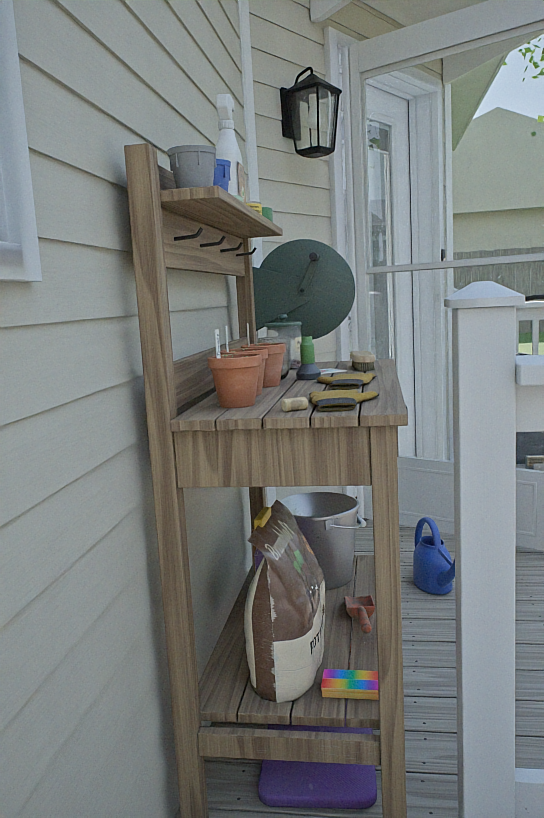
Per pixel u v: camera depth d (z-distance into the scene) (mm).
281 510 1539
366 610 1681
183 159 1220
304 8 2680
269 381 1556
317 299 2223
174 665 1289
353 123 2839
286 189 2654
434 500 2882
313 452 1188
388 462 1162
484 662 1174
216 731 1315
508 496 1121
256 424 1171
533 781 1226
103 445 1095
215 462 1218
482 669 1176
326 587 1866
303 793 1404
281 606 1336
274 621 1340
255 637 1363
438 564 2324
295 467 1197
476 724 1195
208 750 1317
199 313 1732
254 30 2455
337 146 2858
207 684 1442
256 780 1491
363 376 1530
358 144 2840
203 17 1869
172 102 1531
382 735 1247
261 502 2131
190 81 1715
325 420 1152
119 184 1195
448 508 2848
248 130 2449
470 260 2625
